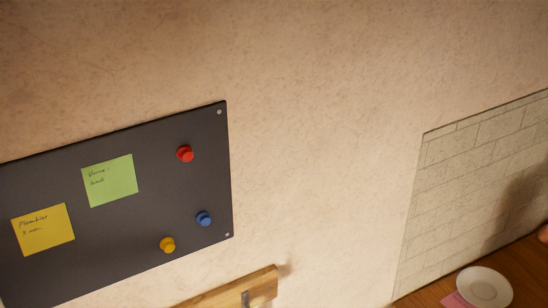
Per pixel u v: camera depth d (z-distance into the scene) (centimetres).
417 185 131.1
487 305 152.8
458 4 106.7
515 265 165.9
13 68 72.3
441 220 145.0
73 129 81.0
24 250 86.6
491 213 156.6
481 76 122.2
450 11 106.7
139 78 81.9
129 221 94.0
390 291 152.8
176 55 82.9
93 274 96.2
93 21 74.2
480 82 123.1
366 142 114.8
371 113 110.9
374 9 97.1
